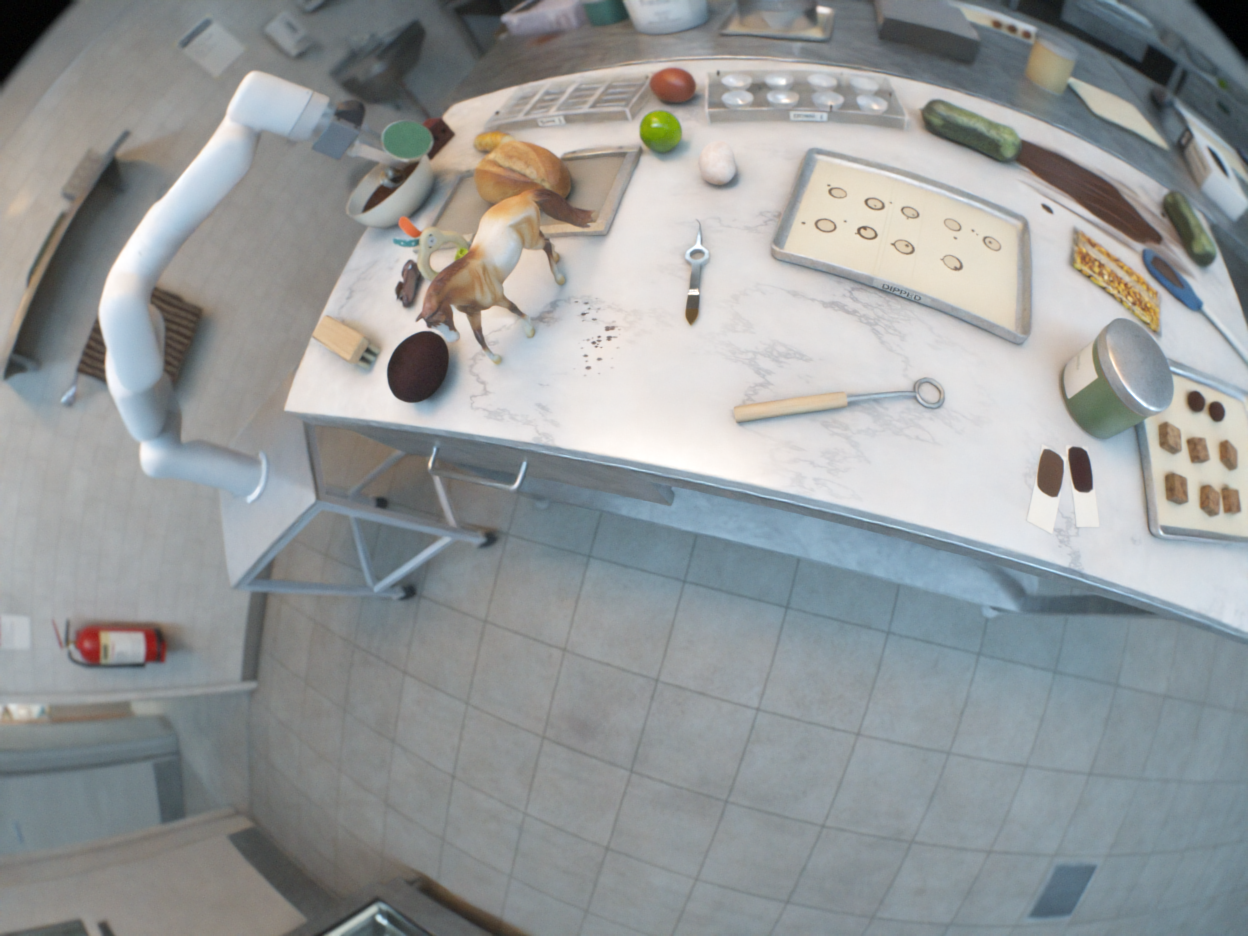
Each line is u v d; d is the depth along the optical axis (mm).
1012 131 280
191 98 577
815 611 1182
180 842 1264
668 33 503
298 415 595
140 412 475
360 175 1453
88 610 902
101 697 936
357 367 537
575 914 1237
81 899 491
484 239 346
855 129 390
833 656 1153
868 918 996
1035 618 995
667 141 419
